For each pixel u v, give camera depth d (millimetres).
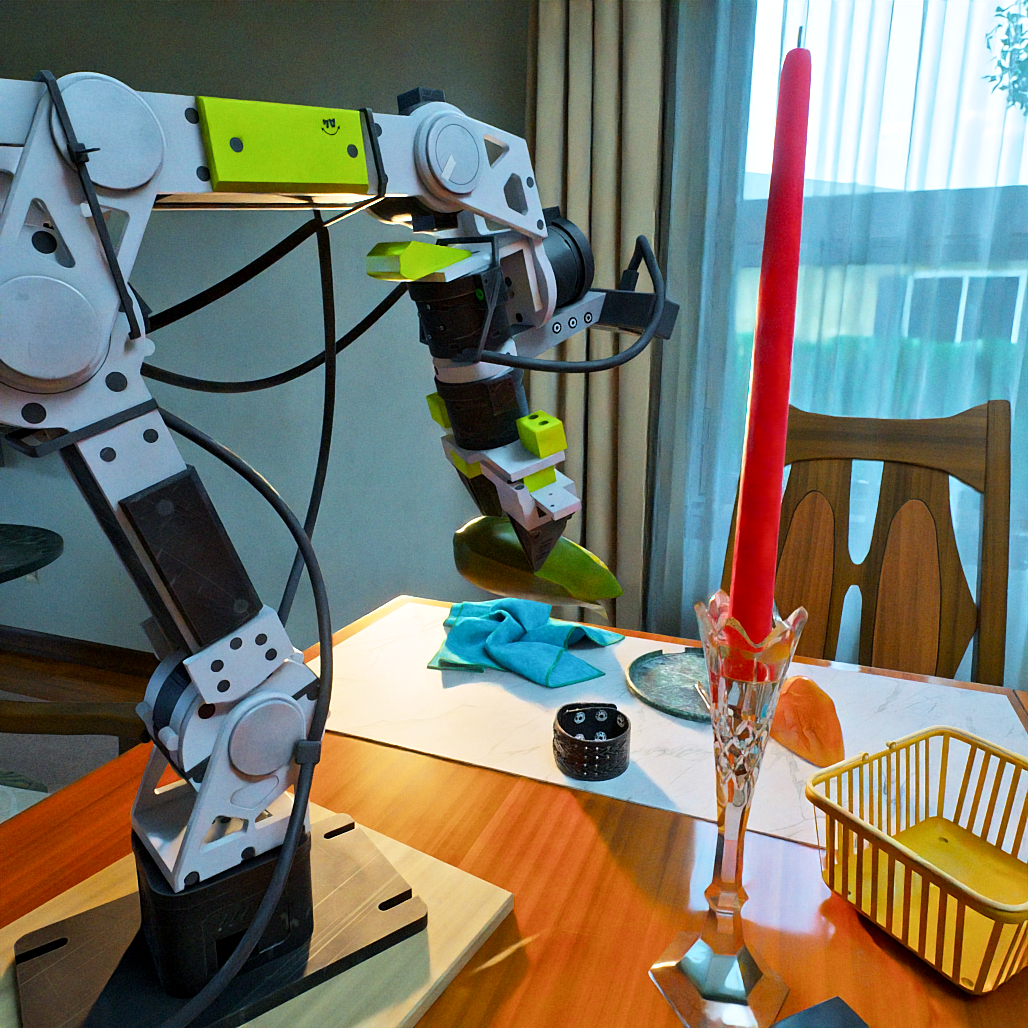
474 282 454
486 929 461
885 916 485
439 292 454
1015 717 763
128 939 433
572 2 1415
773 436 358
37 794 1049
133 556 366
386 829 572
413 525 2078
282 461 2187
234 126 339
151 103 319
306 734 424
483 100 1783
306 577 2240
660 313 505
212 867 390
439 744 693
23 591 2683
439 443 2001
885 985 436
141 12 2053
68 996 395
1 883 508
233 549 374
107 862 530
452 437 542
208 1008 389
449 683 821
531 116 1505
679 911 492
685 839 565
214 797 384
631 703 780
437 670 854
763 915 489
